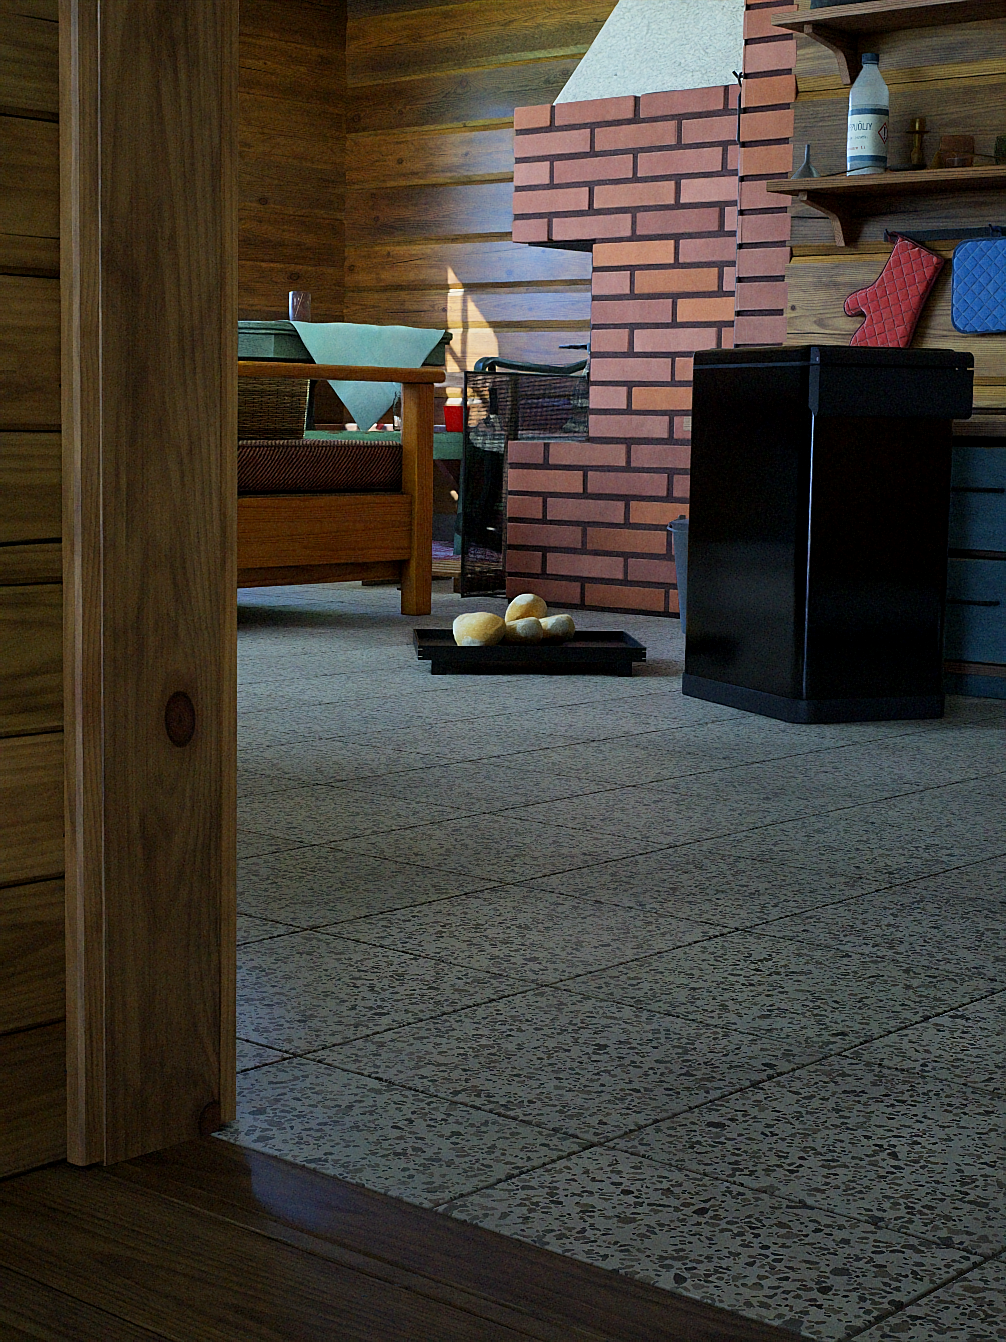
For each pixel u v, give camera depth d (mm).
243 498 5092
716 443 3877
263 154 8825
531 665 4471
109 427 1399
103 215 1380
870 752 3355
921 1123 1570
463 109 8711
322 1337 1188
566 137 5704
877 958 2056
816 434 3601
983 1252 1326
